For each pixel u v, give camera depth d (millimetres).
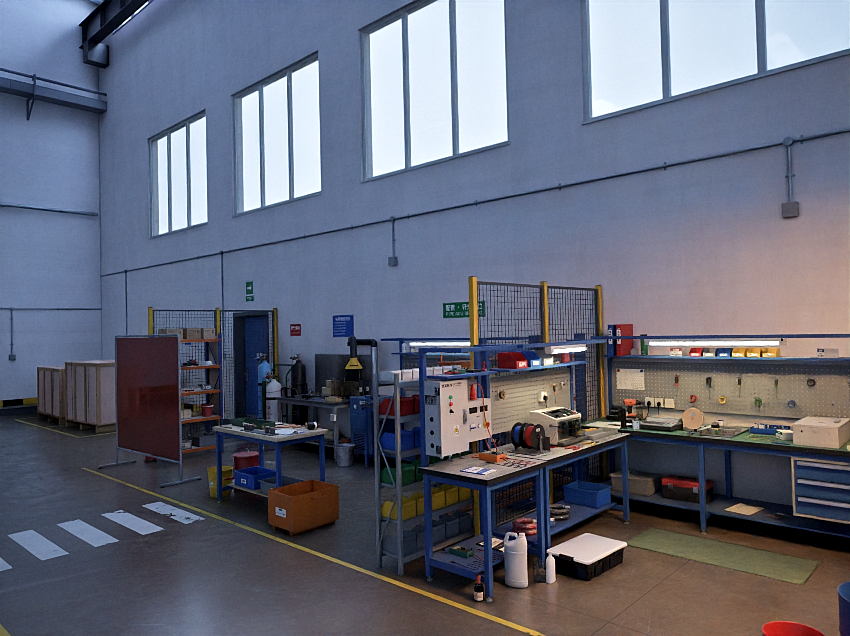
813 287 5393
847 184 5226
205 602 4182
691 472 6093
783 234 5549
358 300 9415
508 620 3822
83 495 7087
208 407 9411
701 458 5304
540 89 7248
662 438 5538
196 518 6095
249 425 6535
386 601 4131
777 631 3099
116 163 15590
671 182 6221
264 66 11119
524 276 7401
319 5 10047
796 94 5479
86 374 12013
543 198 7223
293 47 10528
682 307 6150
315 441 9198
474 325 5107
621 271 6579
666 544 5055
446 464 4552
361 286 9368
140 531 5732
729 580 4334
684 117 6134
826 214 5328
